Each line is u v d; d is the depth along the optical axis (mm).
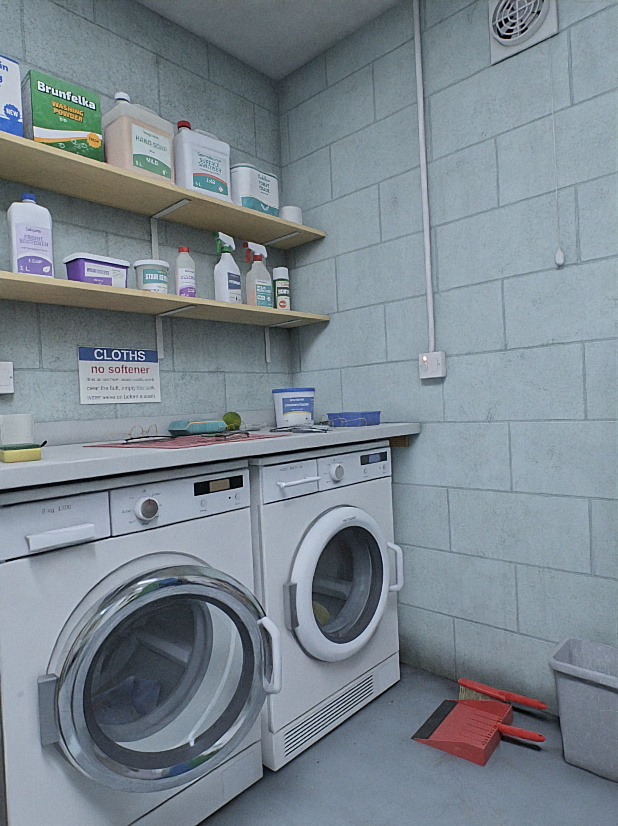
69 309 1628
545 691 1636
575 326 1537
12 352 1506
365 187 2022
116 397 1726
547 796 1296
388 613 1802
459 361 1788
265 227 2008
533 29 1553
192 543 1252
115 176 1516
